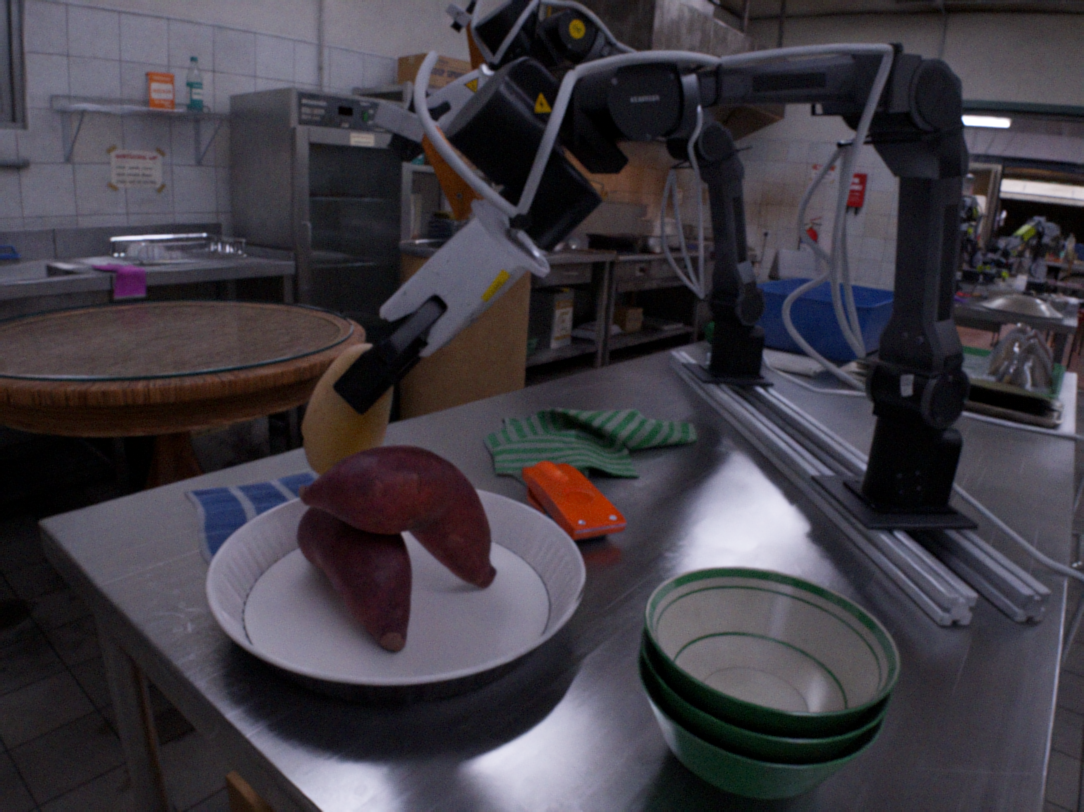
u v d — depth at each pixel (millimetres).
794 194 6364
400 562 508
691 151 1032
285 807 388
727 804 383
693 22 4205
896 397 686
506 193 476
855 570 651
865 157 5901
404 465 483
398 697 439
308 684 444
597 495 708
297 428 2889
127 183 2677
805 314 1591
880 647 389
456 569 551
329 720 428
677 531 712
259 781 404
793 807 381
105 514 662
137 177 2702
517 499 763
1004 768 409
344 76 3325
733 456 933
